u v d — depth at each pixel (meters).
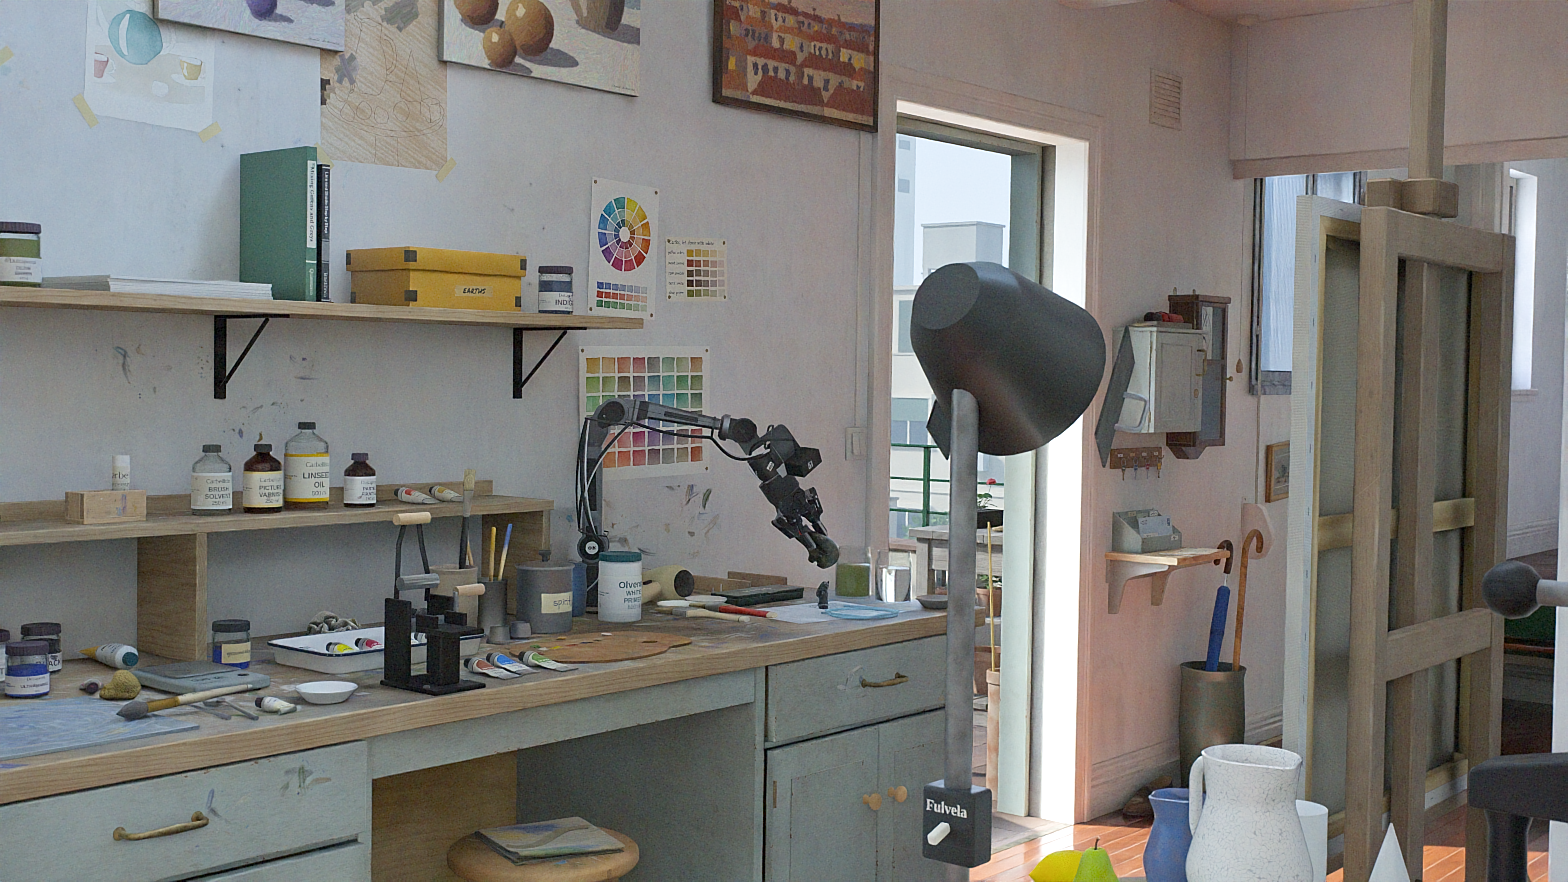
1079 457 5.391
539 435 3.683
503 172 3.582
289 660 2.829
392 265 3.166
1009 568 5.532
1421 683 2.298
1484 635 2.411
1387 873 1.751
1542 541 8.986
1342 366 2.184
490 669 2.776
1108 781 5.579
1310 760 2.100
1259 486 6.409
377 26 3.328
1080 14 5.319
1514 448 8.656
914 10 4.660
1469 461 2.530
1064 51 5.255
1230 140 6.117
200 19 3.018
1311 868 1.771
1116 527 5.566
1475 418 2.523
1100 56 5.420
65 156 2.863
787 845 3.220
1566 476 1.498
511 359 3.616
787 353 4.302
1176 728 5.967
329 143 3.254
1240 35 6.087
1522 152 5.517
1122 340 1.405
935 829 1.370
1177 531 5.721
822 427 4.418
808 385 4.369
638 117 3.877
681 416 3.615
